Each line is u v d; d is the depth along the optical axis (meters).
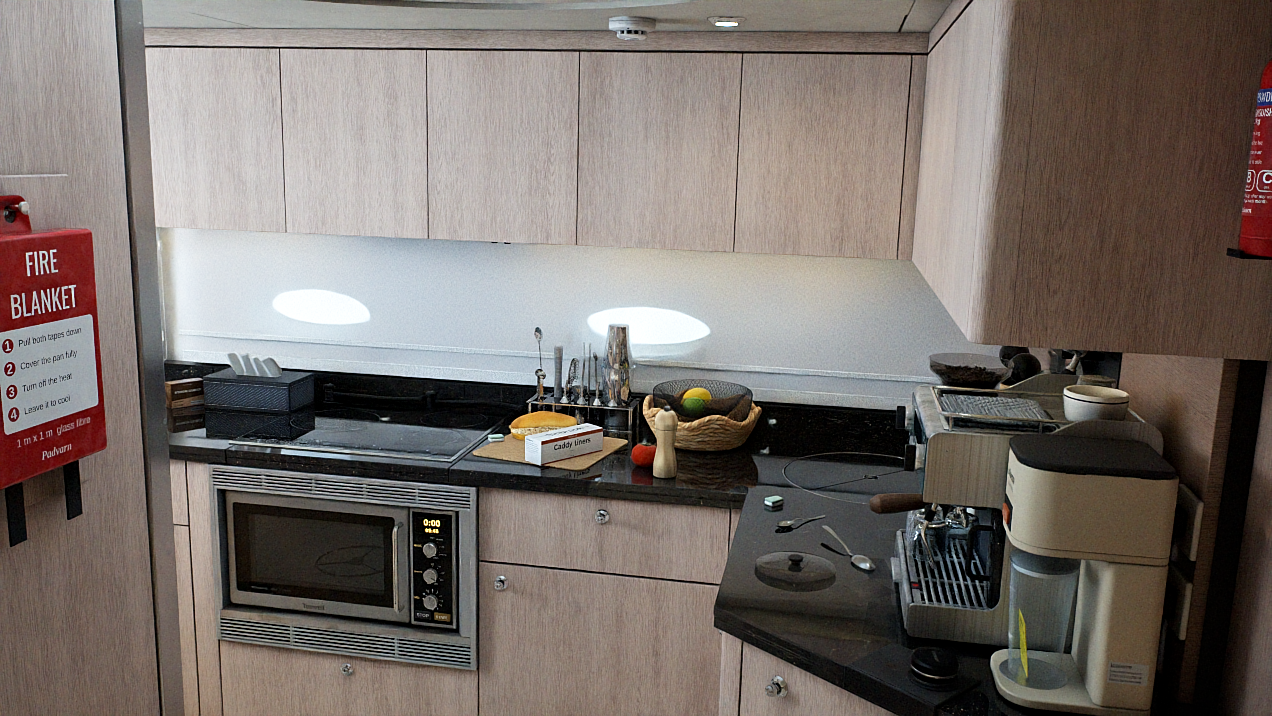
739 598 1.762
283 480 2.533
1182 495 1.461
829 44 2.459
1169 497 1.336
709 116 2.542
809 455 2.622
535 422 2.672
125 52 1.351
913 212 2.493
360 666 2.594
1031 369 2.240
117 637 1.405
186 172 2.829
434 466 2.447
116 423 1.376
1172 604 1.456
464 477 2.434
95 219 1.313
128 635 1.427
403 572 2.523
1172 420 1.552
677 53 2.529
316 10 2.329
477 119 2.651
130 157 1.374
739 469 2.490
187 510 2.606
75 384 1.225
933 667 1.462
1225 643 1.425
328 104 2.718
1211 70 1.263
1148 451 1.423
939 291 1.813
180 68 2.777
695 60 2.524
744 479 2.413
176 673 1.545
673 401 2.837
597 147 2.607
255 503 2.566
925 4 1.991
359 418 2.840
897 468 2.535
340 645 2.578
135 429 1.415
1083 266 1.331
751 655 1.692
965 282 1.462
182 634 2.676
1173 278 1.314
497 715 2.546
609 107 2.583
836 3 2.009
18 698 1.236
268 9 2.335
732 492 2.318
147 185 1.411
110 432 1.366
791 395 2.836
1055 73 1.296
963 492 1.555
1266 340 1.306
